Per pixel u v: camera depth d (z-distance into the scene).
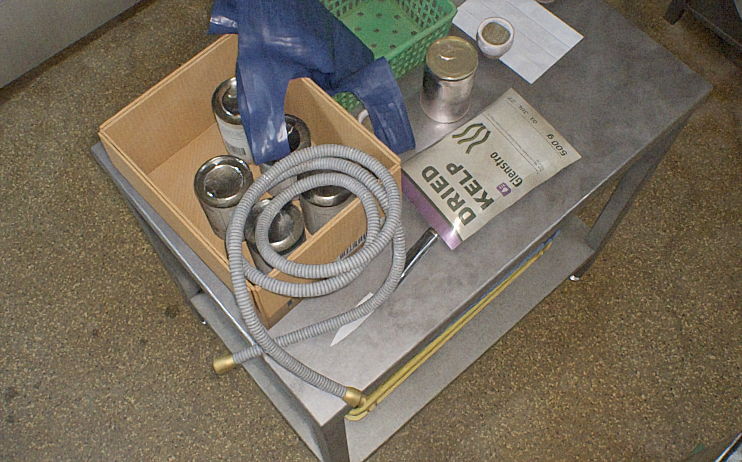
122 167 1.019
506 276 1.580
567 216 1.117
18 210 1.995
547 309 1.870
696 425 1.751
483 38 1.186
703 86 1.200
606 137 1.163
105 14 2.168
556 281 1.686
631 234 1.951
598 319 1.858
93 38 2.224
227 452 1.736
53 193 2.015
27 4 1.968
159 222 1.111
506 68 1.217
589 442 1.738
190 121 1.126
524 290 1.678
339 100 1.121
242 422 1.764
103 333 1.855
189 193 1.123
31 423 1.767
